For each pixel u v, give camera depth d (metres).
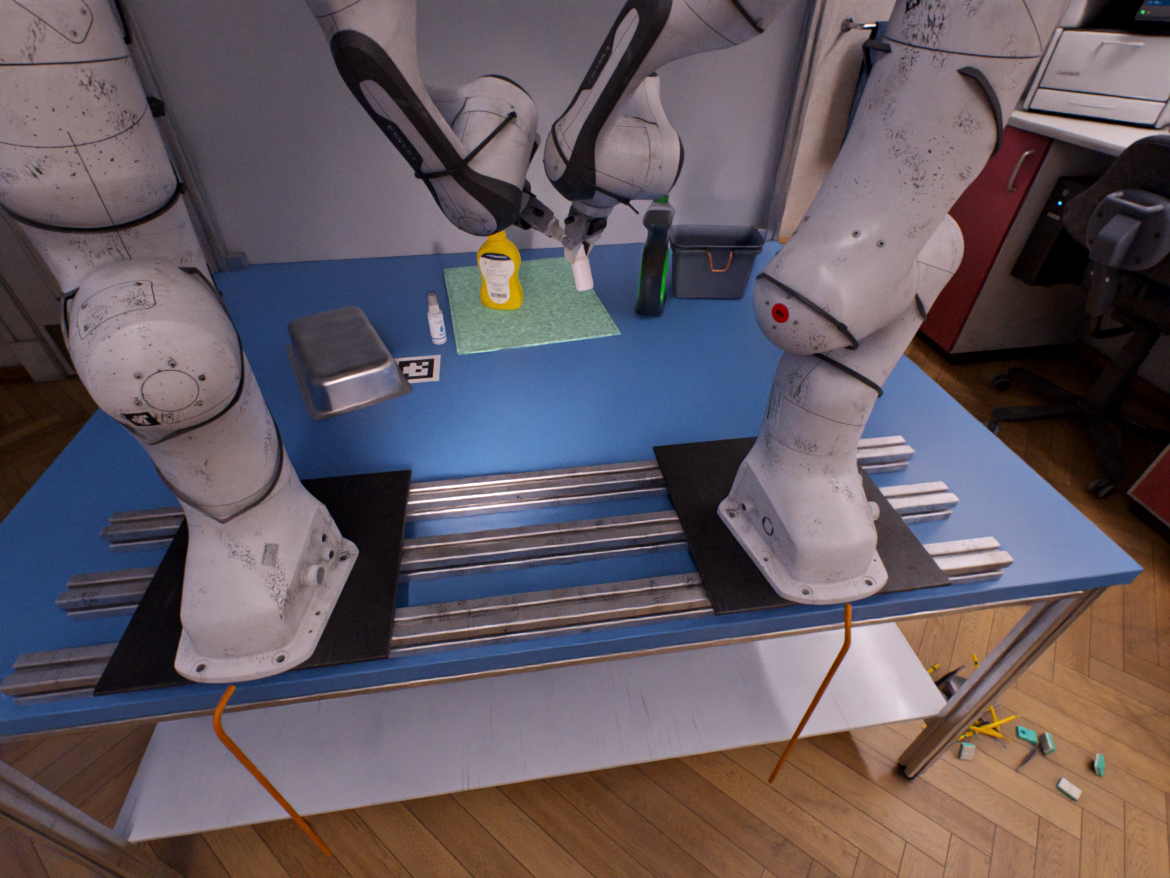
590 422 0.990
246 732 1.077
